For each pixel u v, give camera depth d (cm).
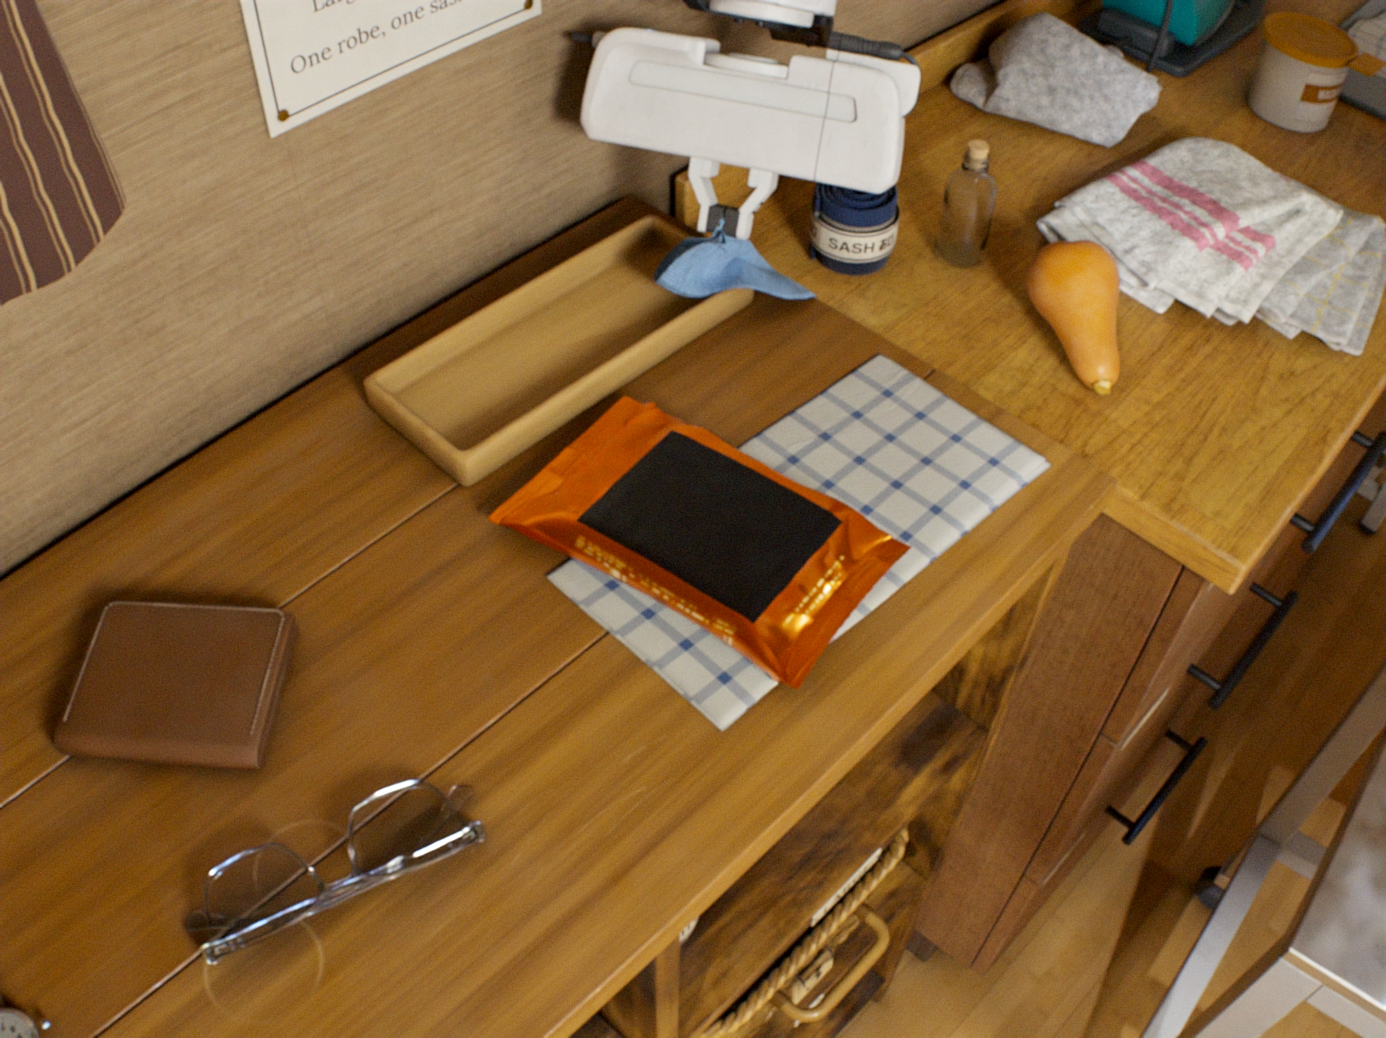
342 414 75.7
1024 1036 137.5
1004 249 95.3
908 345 87.6
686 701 62.4
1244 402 84.3
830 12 71.3
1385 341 89.3
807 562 65.2
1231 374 86.2
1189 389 85.1
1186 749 130.7
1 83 45.8
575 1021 52.8
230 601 66.3
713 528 66.1
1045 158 104.2
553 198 86.5
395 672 63.4
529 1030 51.3
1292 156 106.4
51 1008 51.0
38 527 68.5
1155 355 87.4
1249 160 93.6
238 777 59.2
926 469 72.6
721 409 76.0
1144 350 87.7
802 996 101.8
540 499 68.9
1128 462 80.3
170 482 72.0
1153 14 115.6
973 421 75.2
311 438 74.4
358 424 75.1
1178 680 105.4
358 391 77.0
